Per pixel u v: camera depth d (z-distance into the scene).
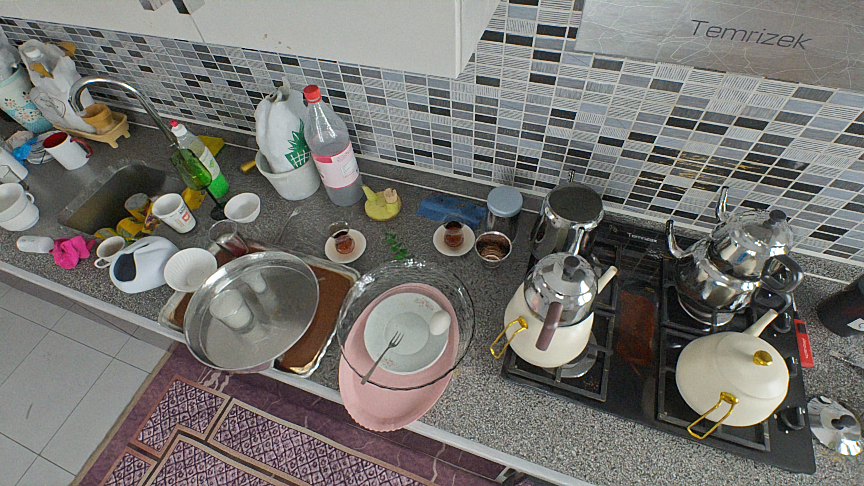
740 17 0.227
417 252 1.052
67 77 1.192
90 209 1.303
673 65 0.705
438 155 1.089
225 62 1.077
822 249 0.905
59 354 1.905
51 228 1.176
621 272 0.939
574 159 0.946
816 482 0.709
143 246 1.057
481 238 0.977
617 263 0.937
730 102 0.722
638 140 0.848
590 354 0.829
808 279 0.943
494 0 0.580
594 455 0.758
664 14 0.239
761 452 0.709
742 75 0.679
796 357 0.801
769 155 0.774
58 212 1.213
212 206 1.189
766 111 0.712
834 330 0.857
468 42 0.503
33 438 1.683
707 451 0.750
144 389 1.779
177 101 1.292
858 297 0.791
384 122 1.058
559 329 0.691
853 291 0.803
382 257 1.049
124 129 1.356
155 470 1.585
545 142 0.935
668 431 0.744
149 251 0.981
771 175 0.806
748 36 0.233
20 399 1.785
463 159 1.069
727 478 0.722
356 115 1.072
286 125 0.989
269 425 1.664
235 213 1.143
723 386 0.637
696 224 0.975
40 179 1.307
